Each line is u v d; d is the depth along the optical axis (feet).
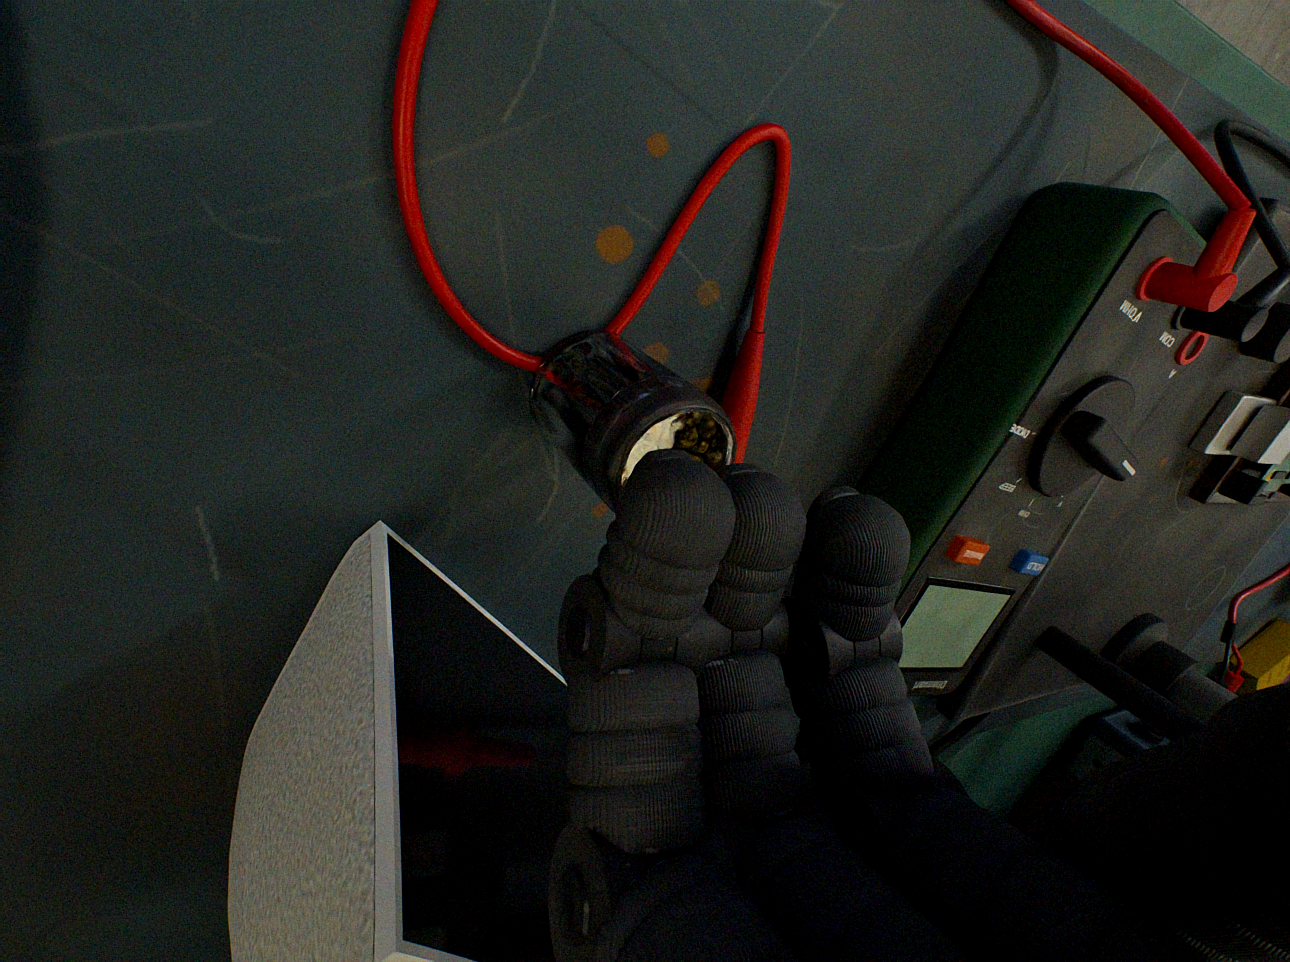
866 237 0.626
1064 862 0.268
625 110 0.466
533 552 0.604
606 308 0.527
